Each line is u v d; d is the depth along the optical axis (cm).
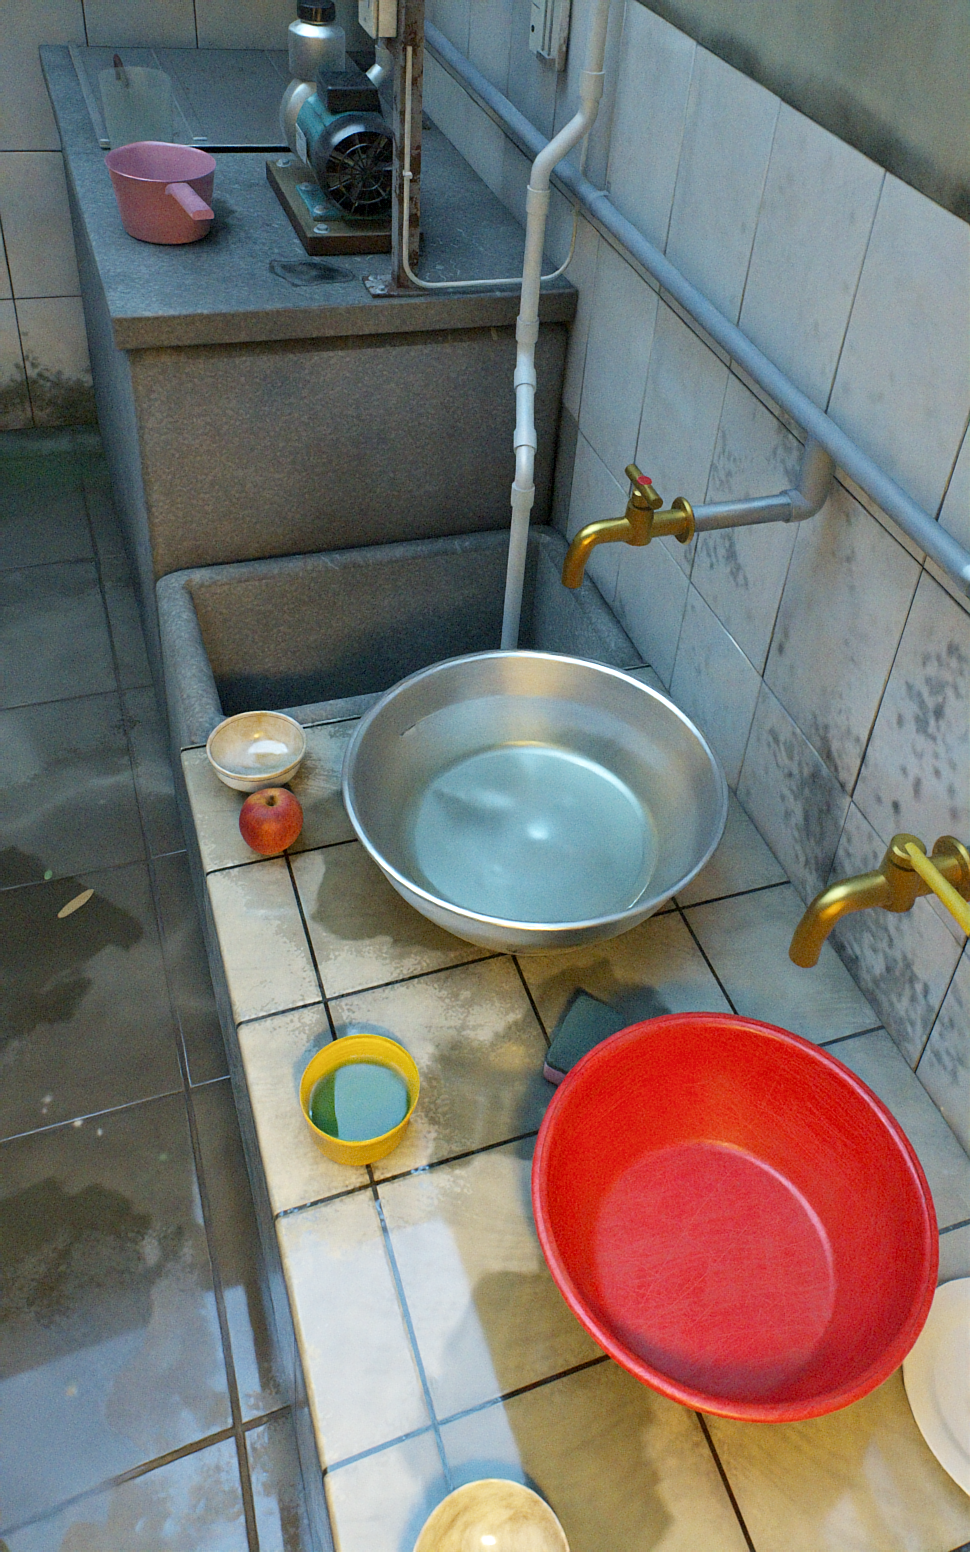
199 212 171.0
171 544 191.7
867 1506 105.6
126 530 247.3
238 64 255.5
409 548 201.4
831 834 146.1
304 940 141.5
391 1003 136.4
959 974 127.7
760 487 150.2
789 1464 107.1
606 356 186.1
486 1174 123.0
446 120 238.9
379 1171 122.2
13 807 207.8
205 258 186.1
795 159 134.9
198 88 241.6
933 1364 113.3
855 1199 120.7
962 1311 116.8
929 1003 133.1
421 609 207.5
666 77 158.5
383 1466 104.0
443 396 194.2
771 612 151.7
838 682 140.3
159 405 178.9
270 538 197.2
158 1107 170.5
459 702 162.8
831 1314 116.1
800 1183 124.6
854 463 124.7
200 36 263.4
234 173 212.8
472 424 198.8
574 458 202.5
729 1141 127.3
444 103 238.6
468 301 186.3
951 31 111.0
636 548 185.3
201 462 186.0
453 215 209.2
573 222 186.9
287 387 184.2
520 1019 136.4
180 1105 171.0
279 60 258.5
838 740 141.9
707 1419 108.9
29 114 260.4
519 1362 110.6
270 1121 125.0
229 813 154.8
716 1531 103.1
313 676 207.2
